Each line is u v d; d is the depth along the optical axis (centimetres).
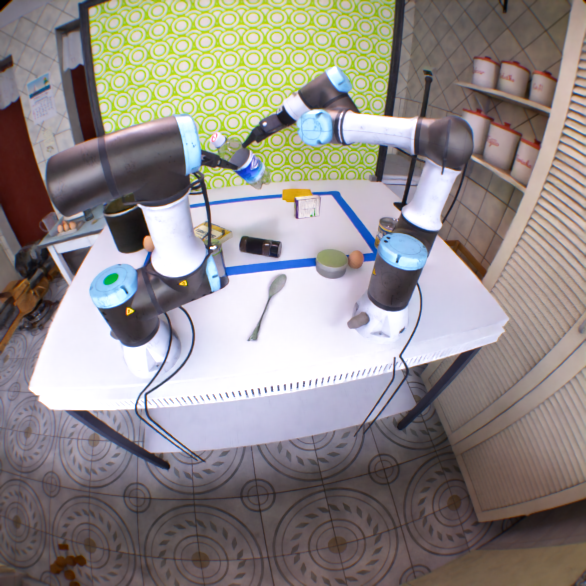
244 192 106.7
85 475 95.7
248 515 95.9
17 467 84.3
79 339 52.6
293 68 79.9
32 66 75.2
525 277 66.7
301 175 114.9
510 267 73.0
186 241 35.7
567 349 51.2
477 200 120.2
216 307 61.4
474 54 82.7
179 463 110.3
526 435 64.6
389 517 94.4
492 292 83.1
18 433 99.5
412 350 54.3
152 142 21.9
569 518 43.2
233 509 97.3
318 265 68.5
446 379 85.8
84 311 58.9
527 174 72.4
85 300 61.7
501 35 60.7
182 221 32.5
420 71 129.6
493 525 81.8
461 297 65.7
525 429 65.8
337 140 39.8
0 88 73.7
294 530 91.8
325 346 54.6
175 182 26.8
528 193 58.8
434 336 56.5
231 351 53.1
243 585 71.4
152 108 78.9
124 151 20.8
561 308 53.6
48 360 47.4
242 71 77.4
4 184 153.6
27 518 65.6
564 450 47.3
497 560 47.6
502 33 59.5
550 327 58.2
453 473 106.2
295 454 117.7
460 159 30.4
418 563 76.1
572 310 49.7
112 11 43.4
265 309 59.3
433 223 47.9
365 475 109.9
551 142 44.6
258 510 97.9
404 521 92.2
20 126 154.3
